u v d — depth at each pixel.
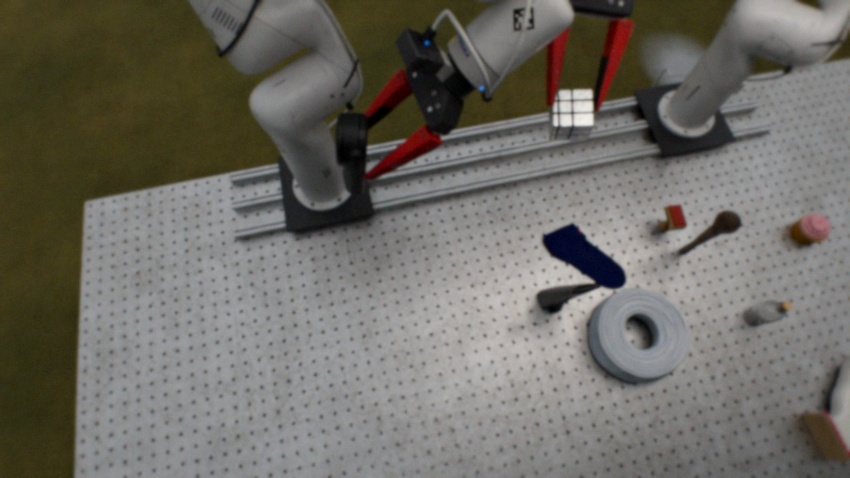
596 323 0.855
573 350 0.877
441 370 0.861
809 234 0.930
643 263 0.942
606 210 0.994
